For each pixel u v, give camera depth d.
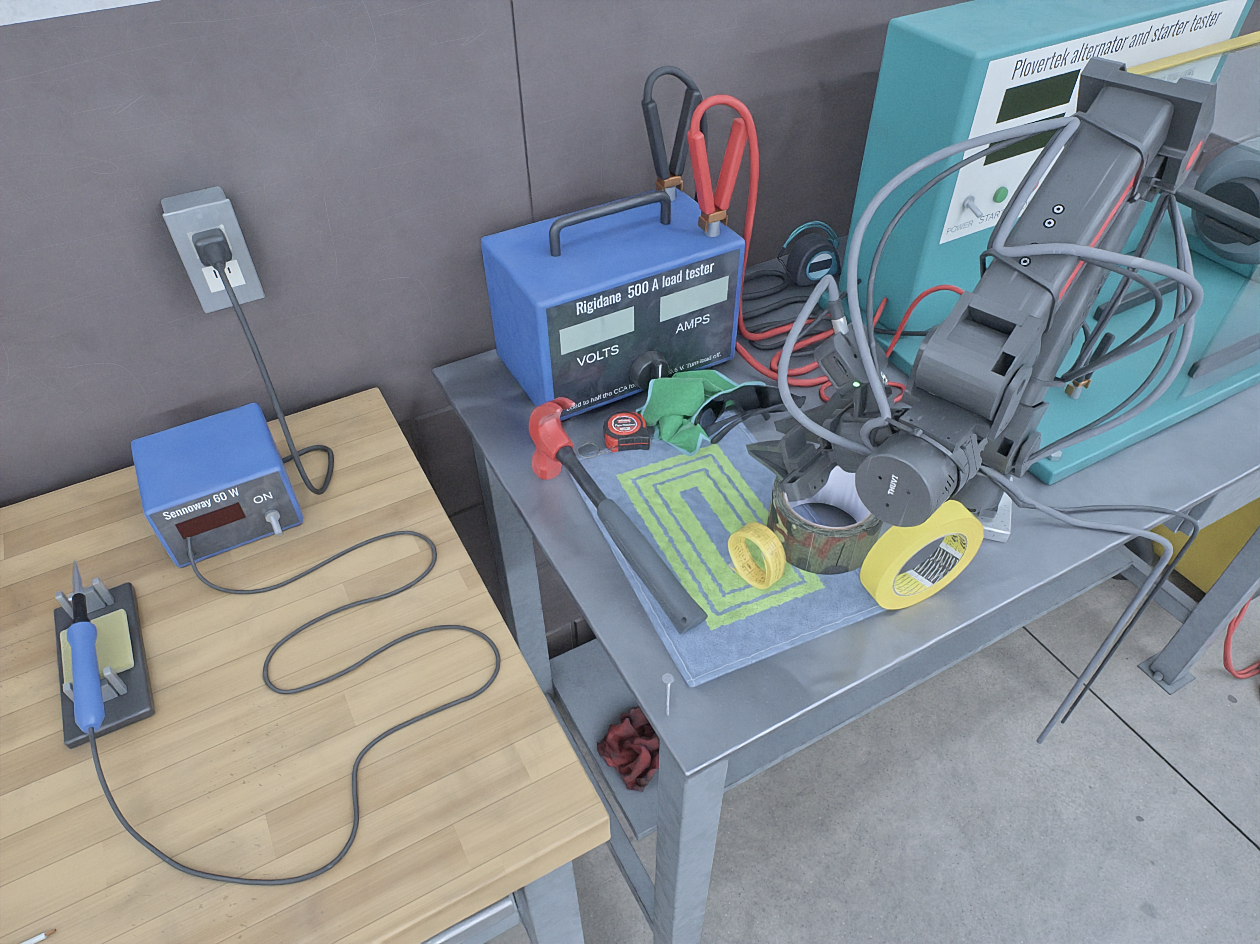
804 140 1.172
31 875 0.645
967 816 1.567
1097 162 0.609
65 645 0.768
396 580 0.839
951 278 1.033
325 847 0.656
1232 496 1.046
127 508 0.915
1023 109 0.903
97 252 0.833
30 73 0.721
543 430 0.868
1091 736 1.674
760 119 1.114
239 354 0.971
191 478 0.824
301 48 0.807
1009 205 0.614
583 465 0.943
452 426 1.187
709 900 1.473
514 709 0.737
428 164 0.938
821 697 0.739
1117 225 0.684
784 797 1.599
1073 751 1.652
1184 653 1.684
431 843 0.657
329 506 0.912
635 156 1.058
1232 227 0.964
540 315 0.876
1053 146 0.610
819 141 1.186
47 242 0.807
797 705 0.734
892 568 0.739
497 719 0.730
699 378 0.949
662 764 0.846
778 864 1.513
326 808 0.678
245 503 0.839
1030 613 1.629
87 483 0.944
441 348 1.100
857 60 1.130
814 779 1.623
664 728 0.721
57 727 0.733
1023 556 0.845
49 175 0.774
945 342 0.613
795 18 1.044
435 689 0.752
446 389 1.048
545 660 1.479
